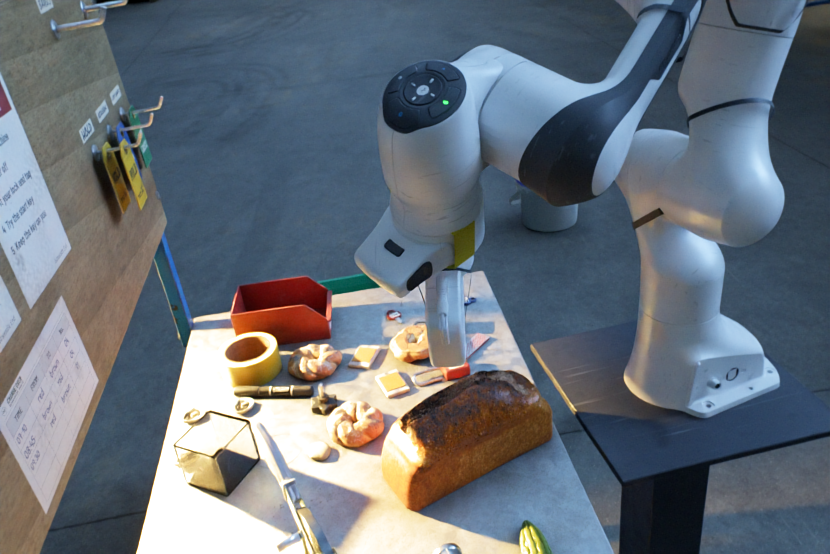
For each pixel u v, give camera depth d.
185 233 3.753
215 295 3.165
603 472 2.068
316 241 3.520
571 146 0.579
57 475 0.757
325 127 5.035
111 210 1.049
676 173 0.929
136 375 2.710
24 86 0.835
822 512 1.892
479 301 1.410
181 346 2.846
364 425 1.093
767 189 0.866
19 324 0.728
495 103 0.615
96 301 0.935
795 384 1.114
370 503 0.998
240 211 3.927
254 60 7.019
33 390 0.734
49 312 0.797
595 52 5.977
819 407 1.068
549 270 3.057
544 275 3.026
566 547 0.906
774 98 4.567
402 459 0.971
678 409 1.088
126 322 1.033
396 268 0.661
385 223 0.684
